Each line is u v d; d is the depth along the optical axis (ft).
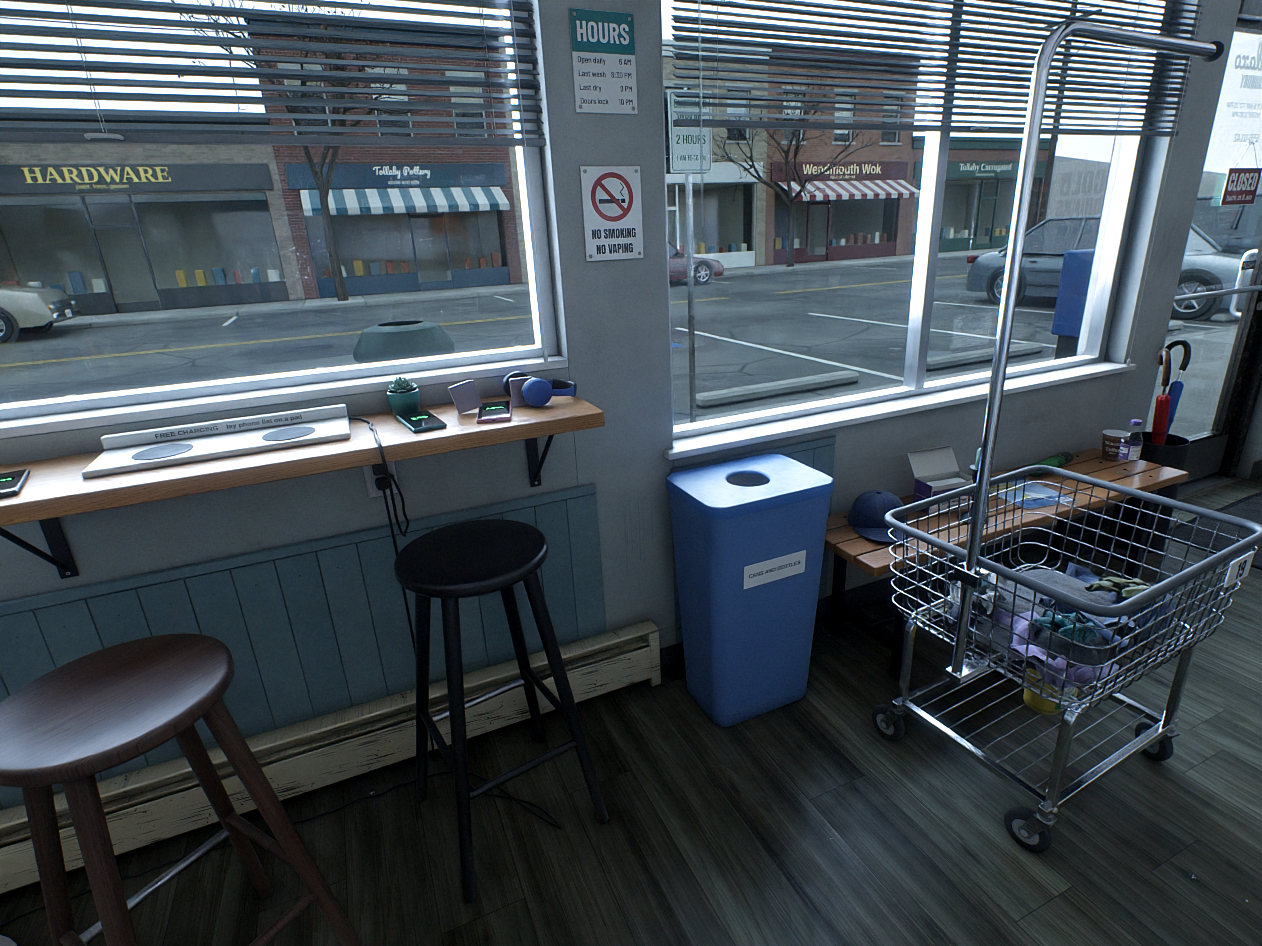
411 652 5.789
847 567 7.826
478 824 5.379
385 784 5.823
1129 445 7.811
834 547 6.631
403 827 5.385
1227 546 9.166
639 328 5.817
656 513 6.464
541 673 6.246
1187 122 8.043
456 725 4.483
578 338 5.610
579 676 6.383
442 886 4.876
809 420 7.024
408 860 5.094
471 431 4.468
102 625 4.729
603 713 6.561
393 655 5.726
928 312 7.534
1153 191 8.249
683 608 6.401
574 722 5.024
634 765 5.901
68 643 4.673
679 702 6.663
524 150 5.242
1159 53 7.408
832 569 7.729
